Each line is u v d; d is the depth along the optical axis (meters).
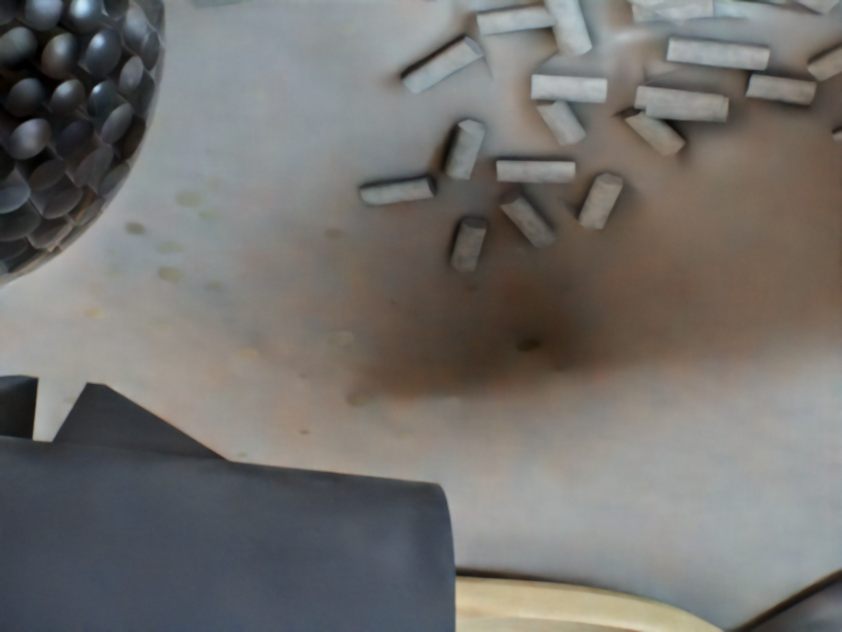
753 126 0.230
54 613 0.062
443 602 0.064
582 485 0.311
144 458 0.069
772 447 0.295
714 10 0.212
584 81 0.224
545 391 0.288
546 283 0.263
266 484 0.068
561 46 0.219
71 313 0.283
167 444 0.111
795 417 0.286
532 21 0.215
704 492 0.309
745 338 0.270
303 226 0.258
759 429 0.290
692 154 0.236
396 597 0.064
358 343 0.282
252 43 0.227
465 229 0.251
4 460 0.067
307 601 0.064
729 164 0.237
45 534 0.064
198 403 0.302
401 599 0.064
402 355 0.283
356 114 0.236
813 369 0.275
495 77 0.227
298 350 0.285
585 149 0.237
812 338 0.268
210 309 0.278
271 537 0.065
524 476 0.311
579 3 0.215
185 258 0.267
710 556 0.328
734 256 0.253
